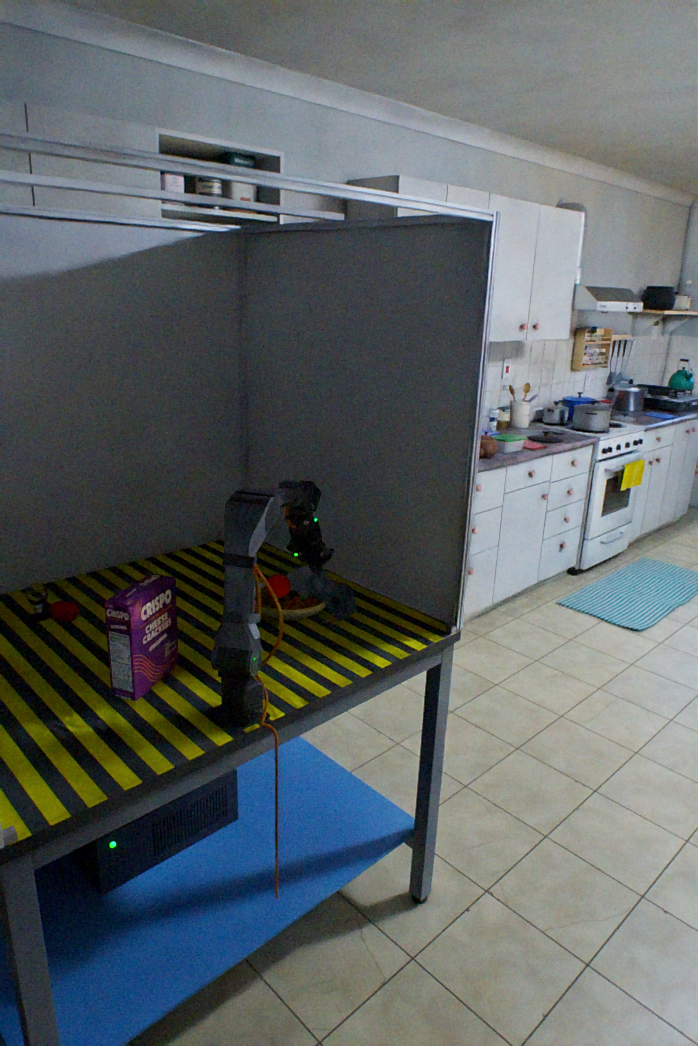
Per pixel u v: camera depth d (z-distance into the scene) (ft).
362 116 10.149
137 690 4.604
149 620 4.619
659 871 7.063
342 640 5.536
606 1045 5.365
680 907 6.641
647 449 15.515
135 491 6.765
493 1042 5.368
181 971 5.029
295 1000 5.644
